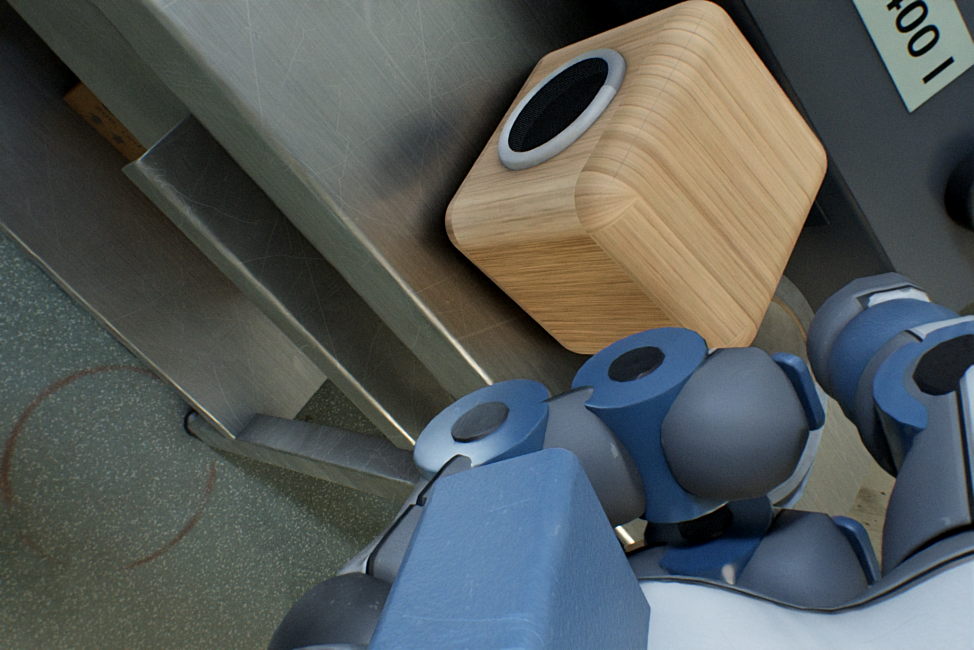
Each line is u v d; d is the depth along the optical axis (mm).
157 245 977
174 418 1178
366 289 370
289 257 429
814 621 81
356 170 338
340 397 1323
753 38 383
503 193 321
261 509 1244
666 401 124
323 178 330
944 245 436
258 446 970
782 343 440
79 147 932
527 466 75
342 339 445
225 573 1211
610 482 127
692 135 302
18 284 1071
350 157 337
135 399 1149
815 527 135
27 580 1063
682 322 312
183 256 994
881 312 144
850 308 152
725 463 119
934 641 73
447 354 372
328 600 112
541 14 397
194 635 1182
